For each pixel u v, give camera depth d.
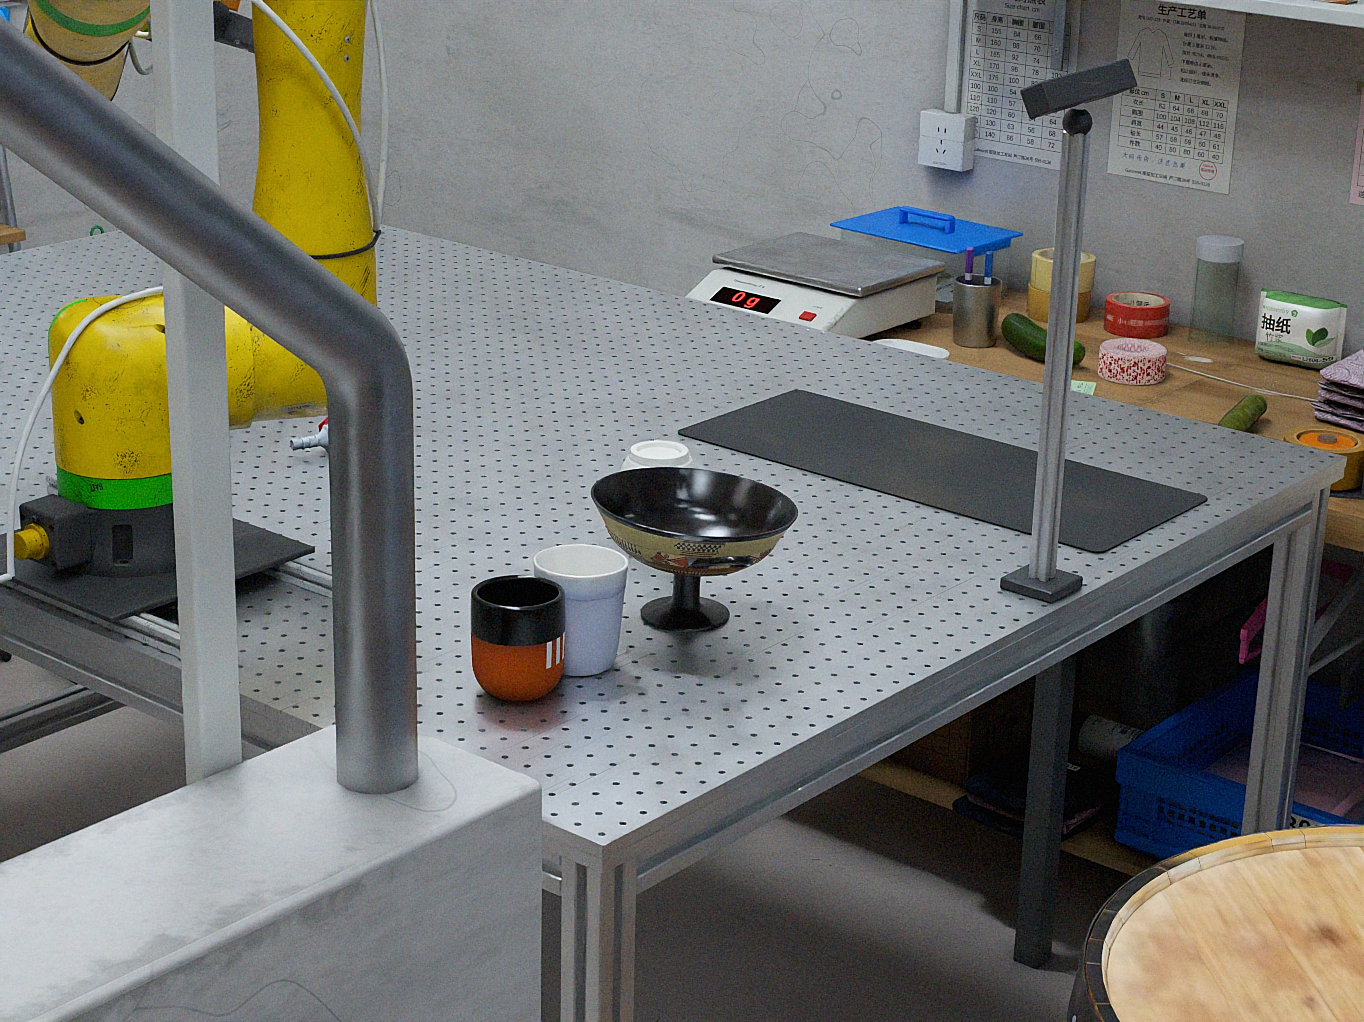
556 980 3.535
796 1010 3.476
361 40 2.315
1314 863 2.037
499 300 3.448
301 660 2.273
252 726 2.221
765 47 4.272
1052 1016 3.478
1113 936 1.911
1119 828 3.588
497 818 1.131
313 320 1.028
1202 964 1.880
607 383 3.097
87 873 1.057
